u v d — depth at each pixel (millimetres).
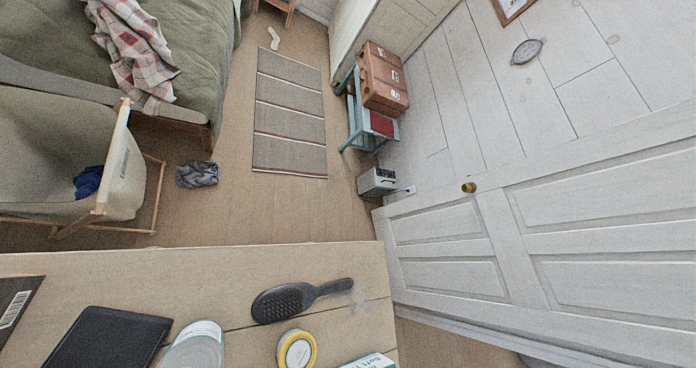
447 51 1590
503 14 1244
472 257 1164
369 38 1750
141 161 997
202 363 265
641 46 805
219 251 398
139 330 304
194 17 1080
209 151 1388
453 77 1520
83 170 988
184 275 362
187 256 372
